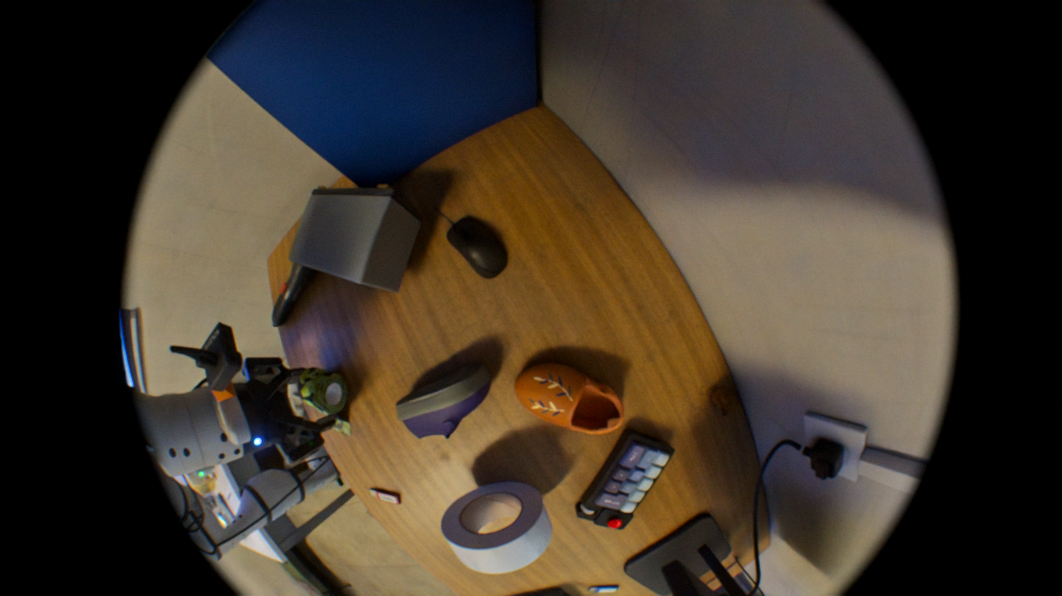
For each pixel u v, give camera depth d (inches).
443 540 9.46
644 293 10.64
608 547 9.37
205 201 3.99
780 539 7.17
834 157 1.98
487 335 10.53
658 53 4.26
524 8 5.05
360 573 32.54
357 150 7.82
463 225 10.29
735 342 9.17
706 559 7.36
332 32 2.36
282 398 6.59
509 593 8.92
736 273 7.39
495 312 10.62
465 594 8.84
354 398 10.27
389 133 8.22
